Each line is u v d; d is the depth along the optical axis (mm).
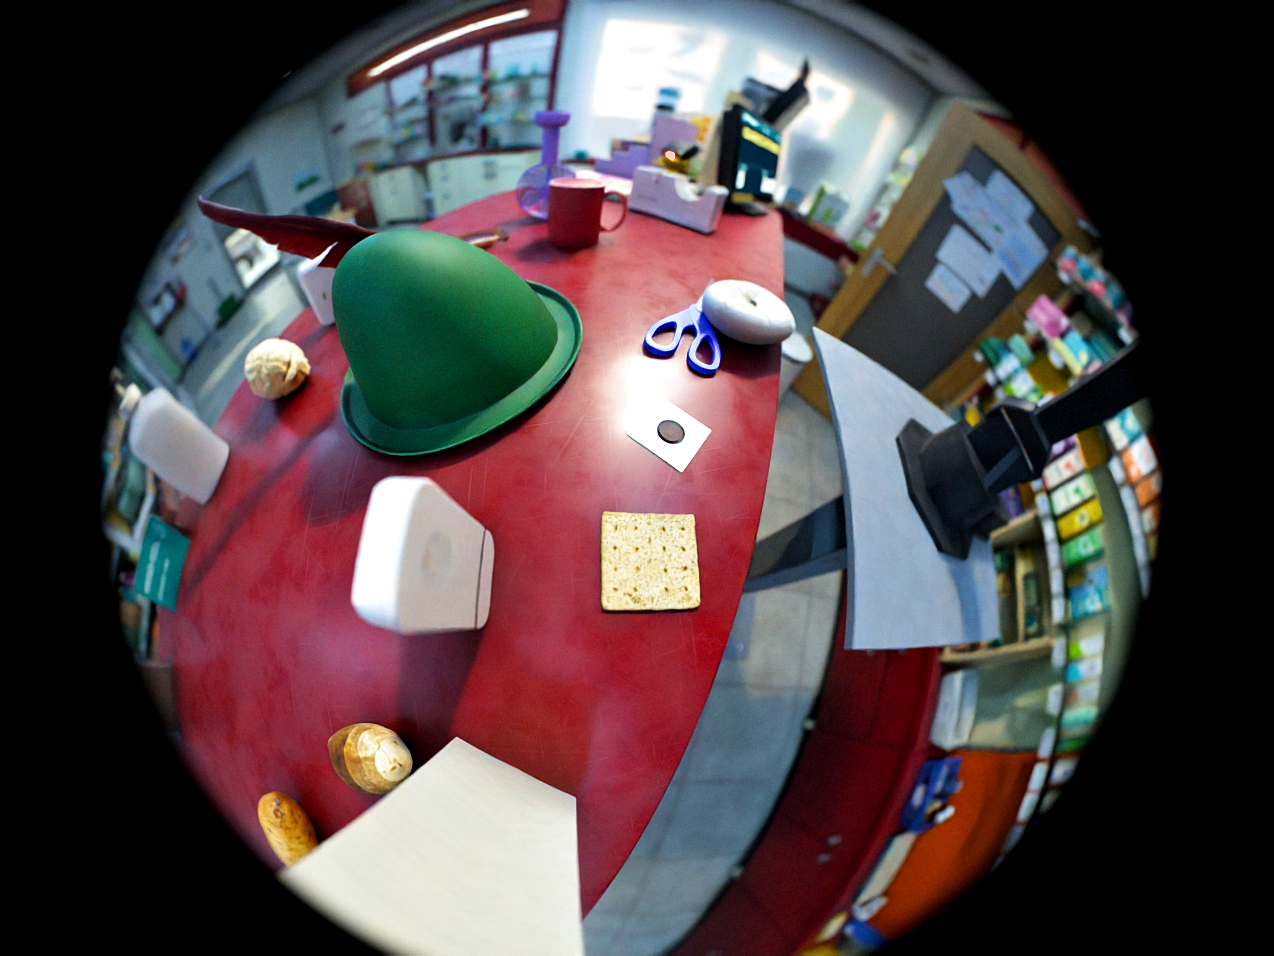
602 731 142
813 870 327
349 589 145
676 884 535
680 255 397
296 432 178
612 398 244
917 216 605
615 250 372
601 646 165
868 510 242
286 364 161
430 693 132
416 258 125
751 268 429
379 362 148
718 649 174
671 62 865
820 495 1487
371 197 1928
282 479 158
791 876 360
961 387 951
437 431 201
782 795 783
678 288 343
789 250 2207
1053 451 314
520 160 1682
